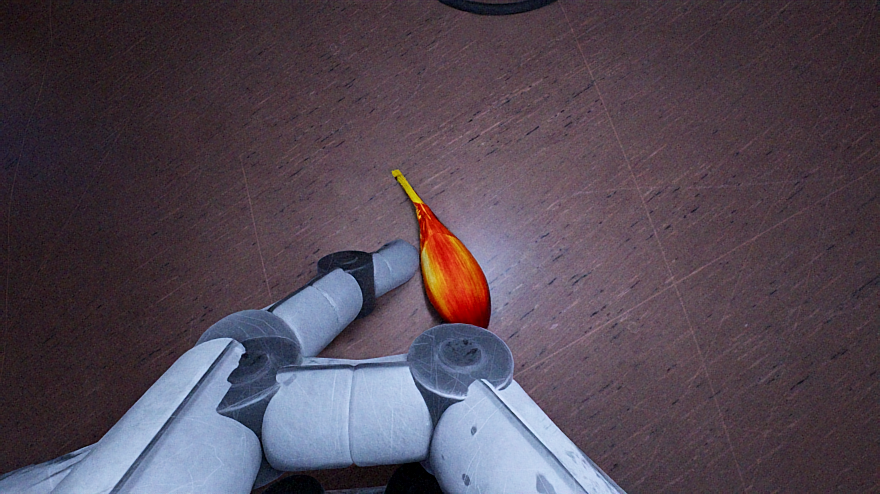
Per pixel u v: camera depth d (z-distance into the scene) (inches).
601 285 5.94
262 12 8.18
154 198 7.38
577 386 5.64
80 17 8.90
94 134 7.97
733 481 5.10
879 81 6.15
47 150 8.04
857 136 5.98
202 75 7.97
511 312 6.01
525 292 6.06
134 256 7.13
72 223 7.50
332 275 3.00
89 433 6.41
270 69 7.78
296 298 2.55
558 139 6.61
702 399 5.39
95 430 6.41
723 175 6.11
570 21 7.15
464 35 7.38
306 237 6.77
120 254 7.18
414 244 6.49
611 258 6.02
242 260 6.82
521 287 6.09
